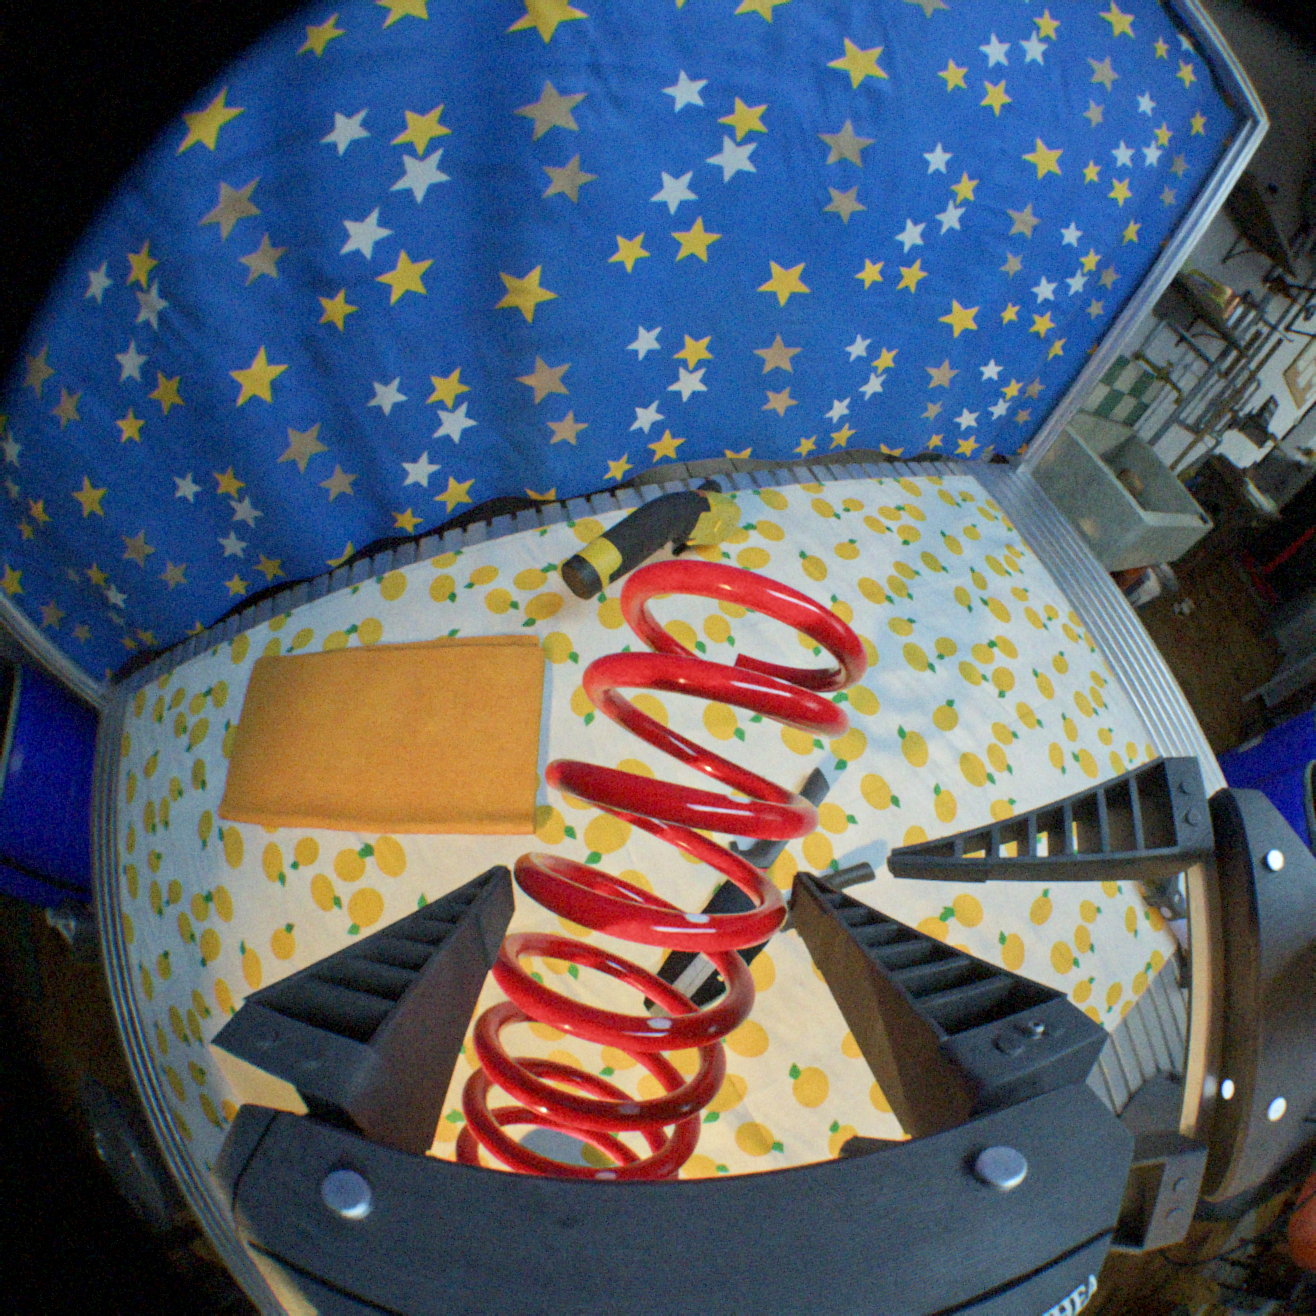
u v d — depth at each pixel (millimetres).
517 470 500
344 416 304
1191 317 859
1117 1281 552
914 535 674
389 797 342
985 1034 59
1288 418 1640
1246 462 2079
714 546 570
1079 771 559
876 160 283
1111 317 565
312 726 339
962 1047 56
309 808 306
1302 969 54
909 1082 63
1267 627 2886
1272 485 2722
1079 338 619
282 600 387
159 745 249
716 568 114
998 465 871
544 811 390
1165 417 1376
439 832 345
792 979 377
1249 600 3163
